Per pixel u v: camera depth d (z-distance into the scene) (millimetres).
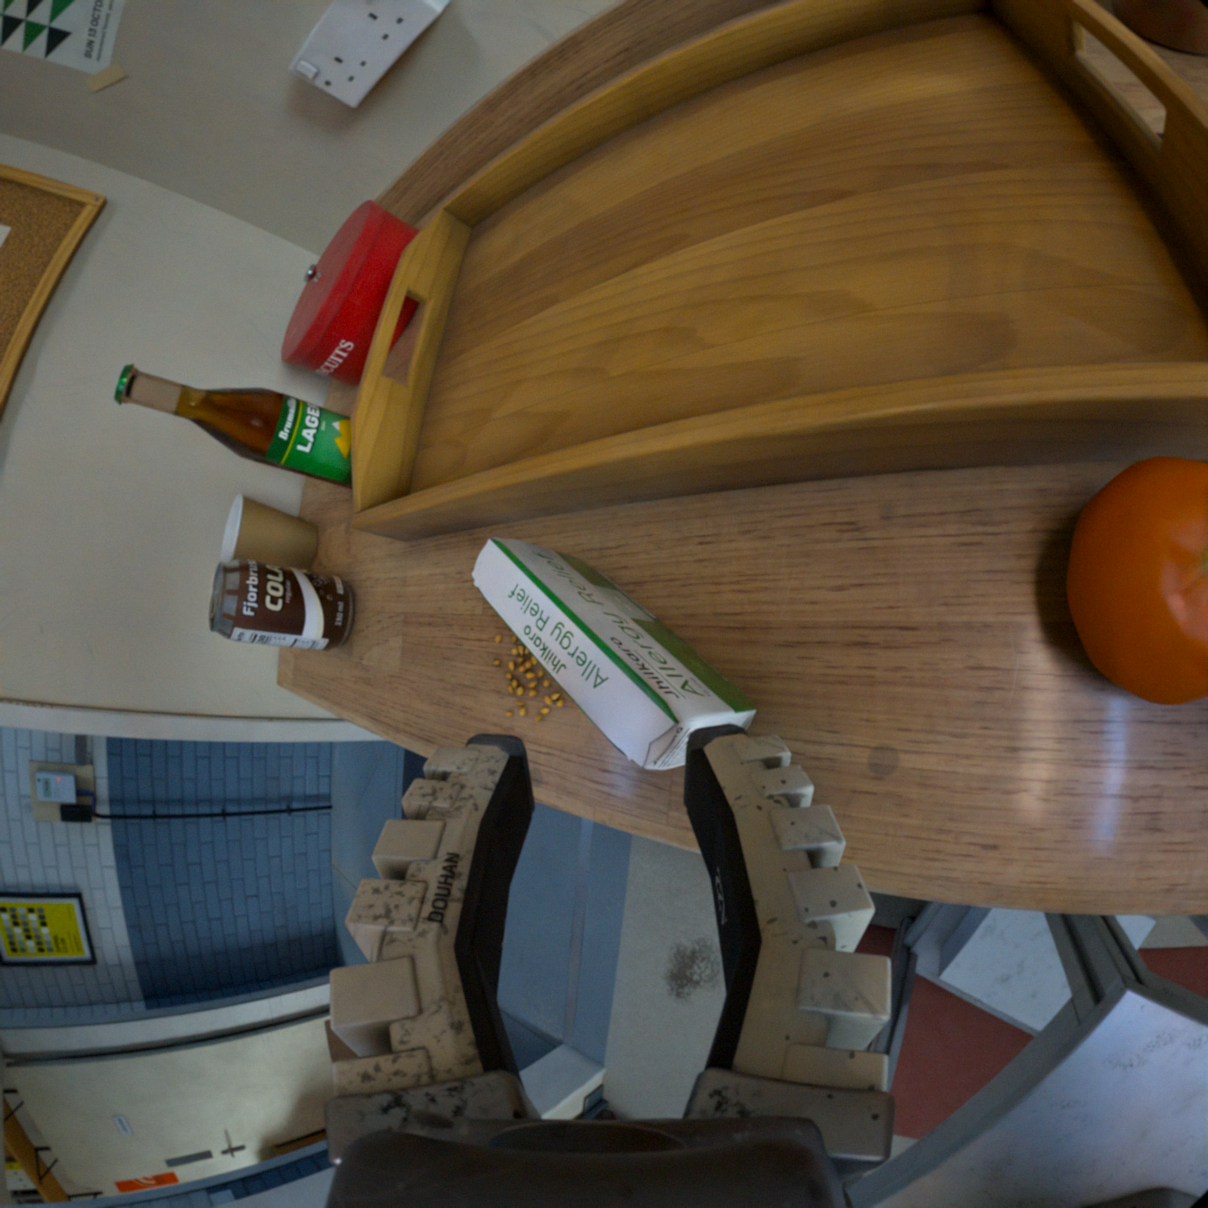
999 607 122
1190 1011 77
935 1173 129
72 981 1042
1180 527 58
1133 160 67
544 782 228
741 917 59
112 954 1258
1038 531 115
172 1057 1195
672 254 212
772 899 59
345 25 205
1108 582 75
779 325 172
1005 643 119
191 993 1664
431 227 329
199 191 382
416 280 324
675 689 137
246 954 1822
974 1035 576
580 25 249
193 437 461
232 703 507
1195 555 55
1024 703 113
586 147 273
